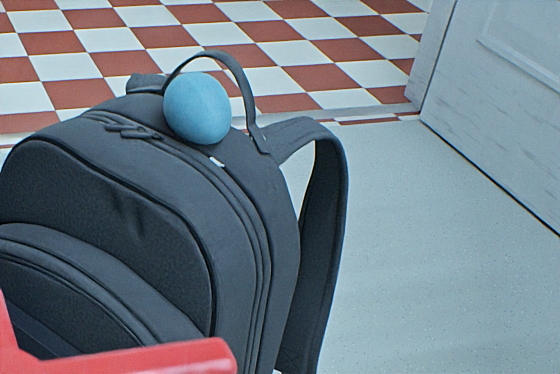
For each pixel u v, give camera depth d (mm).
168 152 750
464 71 1676
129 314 735
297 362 995
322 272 913
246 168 753
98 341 767
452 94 1720
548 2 1444
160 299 742
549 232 1510
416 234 1483
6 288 837
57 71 1952
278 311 821
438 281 1376
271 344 852
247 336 795
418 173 1656
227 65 783
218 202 718
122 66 1993
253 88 1932
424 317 1300
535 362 1230
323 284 920
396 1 2456
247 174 750
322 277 916
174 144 758
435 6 1795
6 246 815
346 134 1773
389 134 1783
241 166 752
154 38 2141
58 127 783
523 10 1501
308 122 810
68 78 1925
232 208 727
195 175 724
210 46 2117
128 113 801
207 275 708
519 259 1438
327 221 881
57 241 790
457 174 1661
